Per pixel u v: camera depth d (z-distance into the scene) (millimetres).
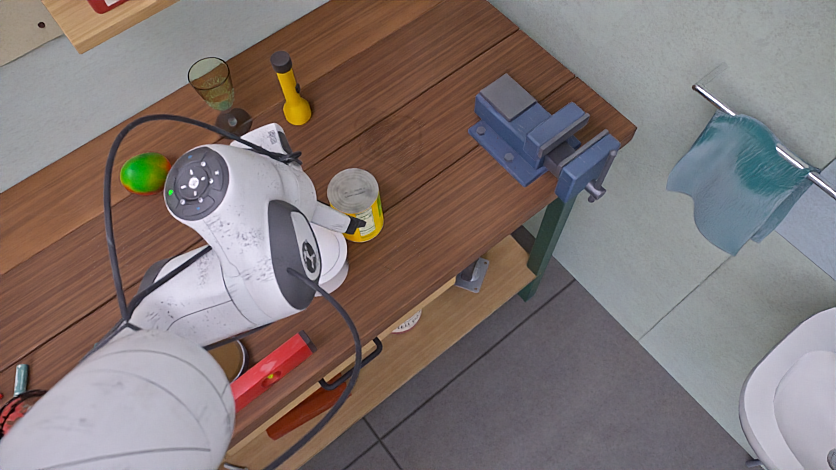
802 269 1085
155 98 1121
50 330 934
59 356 917
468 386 1742
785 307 1180
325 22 1190
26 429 312
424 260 963
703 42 969
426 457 1663
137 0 812
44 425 311
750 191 918
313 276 601
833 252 997
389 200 1013
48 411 322
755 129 893
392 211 1003
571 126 936
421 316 1612
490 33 1163
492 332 1808
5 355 919
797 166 873
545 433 1679
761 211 946
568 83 1105
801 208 997
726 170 961
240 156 573
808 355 964
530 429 1685
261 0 1115
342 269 914
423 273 954
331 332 918
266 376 844
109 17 800
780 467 889
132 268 975
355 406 1517
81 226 1013
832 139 886
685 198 1229
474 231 982
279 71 966
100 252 989
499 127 1020
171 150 1072
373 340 1020
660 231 1366
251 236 561
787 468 888
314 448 1477
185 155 566
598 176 970
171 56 1077
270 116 1096
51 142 1046
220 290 572
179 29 1048
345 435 1695
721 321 1380
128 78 1053
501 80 1023
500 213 995
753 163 911
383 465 1657
